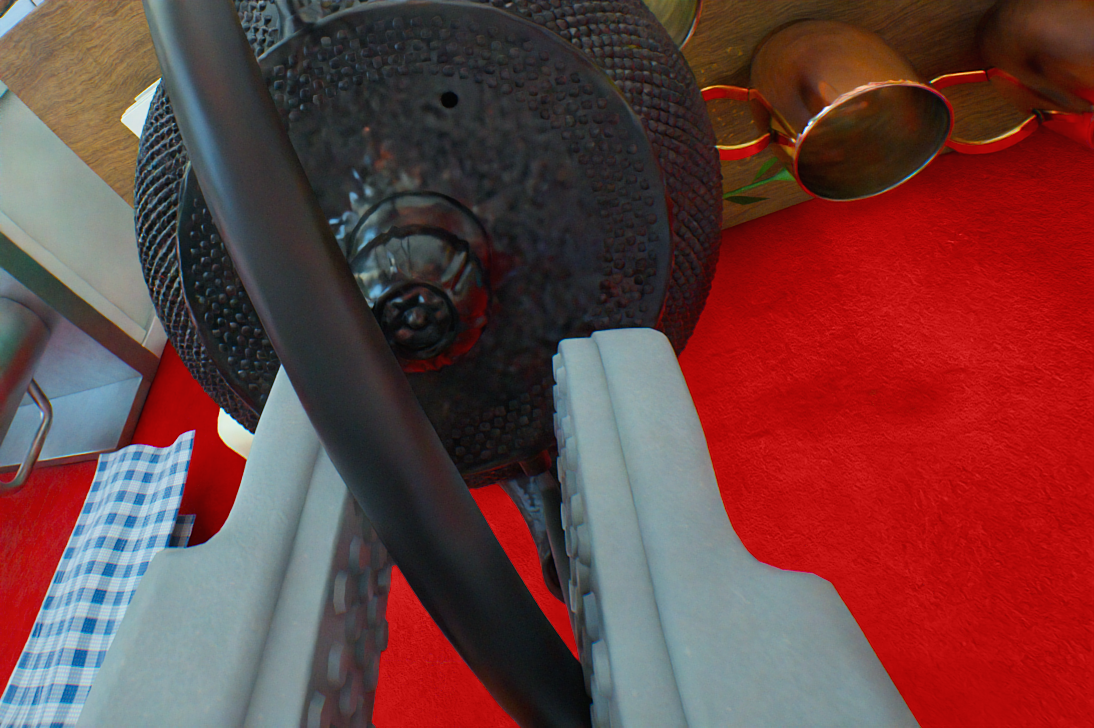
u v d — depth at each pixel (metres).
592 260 0.093
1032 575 0.257
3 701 0.437
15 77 0.448
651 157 0.091
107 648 0.421
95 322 0.721
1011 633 0.250
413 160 0.093
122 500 0.525
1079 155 0.359
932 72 0.366
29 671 0.446
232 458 0.592
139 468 0.551
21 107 0.761
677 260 0.101
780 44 0.335
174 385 0.732
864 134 0.347
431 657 0.364
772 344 0.389
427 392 0.097
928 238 0.374
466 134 0.093
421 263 0.069
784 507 0.320
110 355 0.727
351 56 0.094
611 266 0.093
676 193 0.099
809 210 0.440
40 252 0.695
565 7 0.101
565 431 0.052
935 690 0.249
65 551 0.527
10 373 0.629
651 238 0.092
